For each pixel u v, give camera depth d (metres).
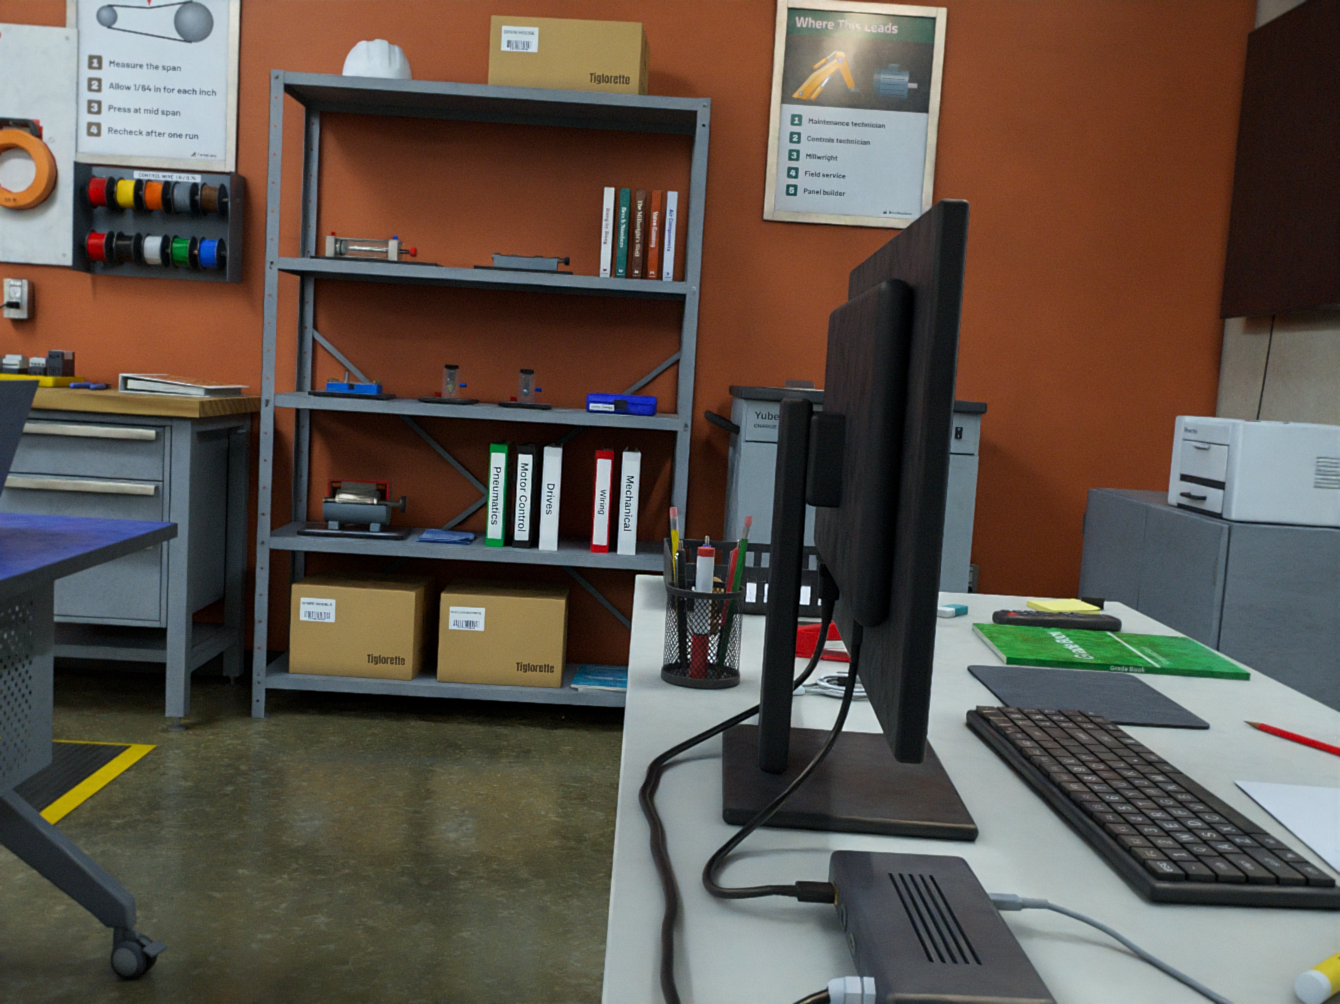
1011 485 4.238
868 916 0.725
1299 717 1.385
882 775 1.049
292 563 4.190
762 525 3.624
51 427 3.547
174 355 4.152
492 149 4.107
